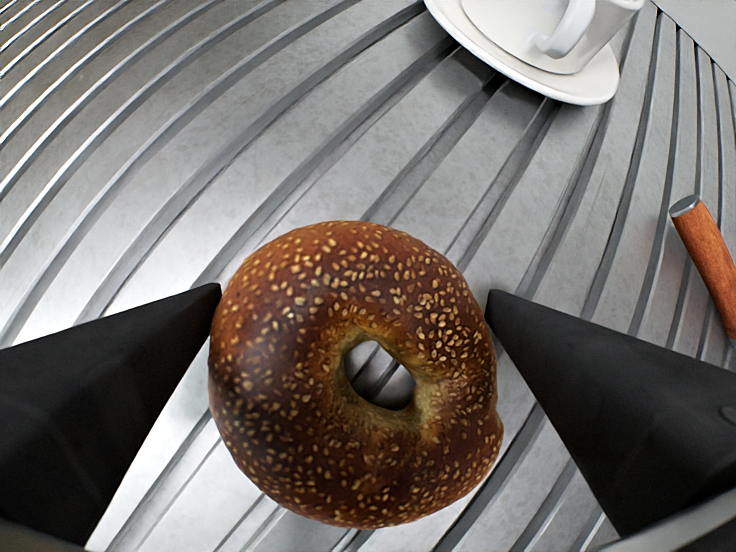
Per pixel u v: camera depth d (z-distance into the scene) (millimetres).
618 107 167
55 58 125
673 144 178
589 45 122
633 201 148
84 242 104
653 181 155
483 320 97
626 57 192
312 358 81
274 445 73
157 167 115
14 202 101
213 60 131
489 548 97
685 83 204
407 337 89
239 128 124
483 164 135
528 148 157
